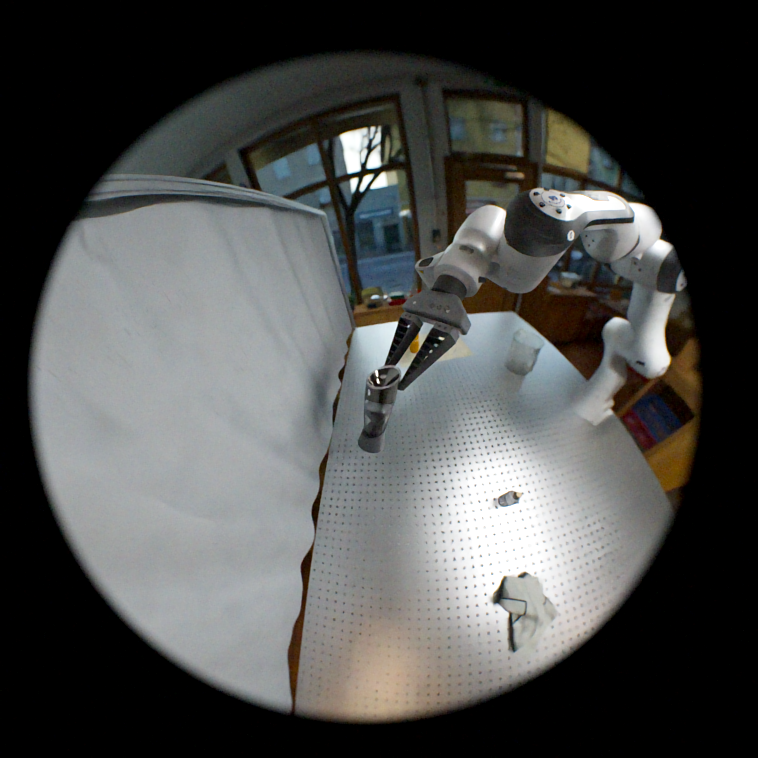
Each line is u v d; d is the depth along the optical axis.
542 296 1.574
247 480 0.301
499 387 0.687
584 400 0.457
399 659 0.188
